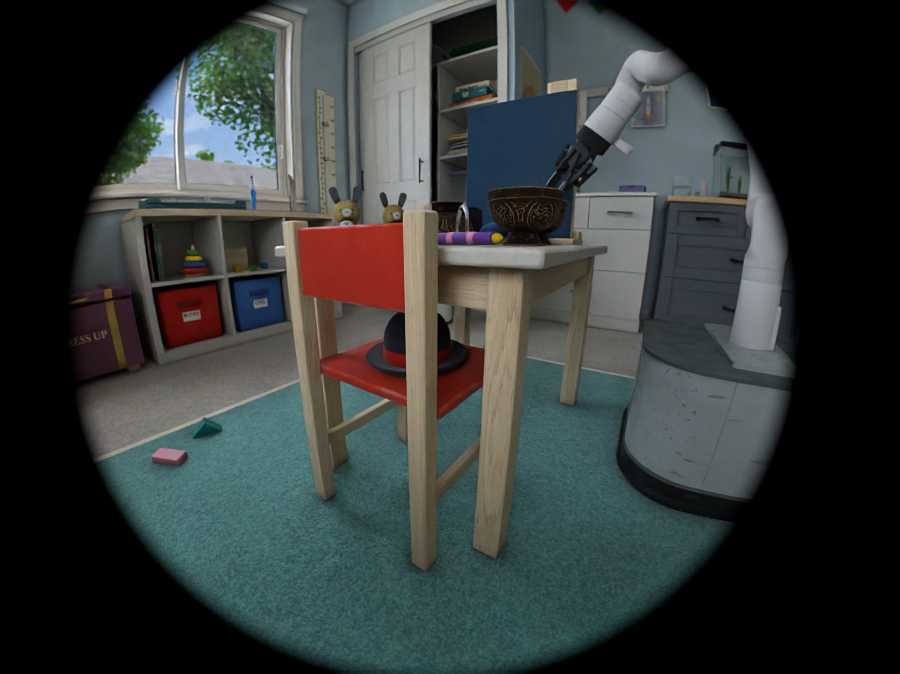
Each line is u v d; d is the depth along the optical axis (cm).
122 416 86.2
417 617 39.6
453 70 215.0
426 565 46.6
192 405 96.5
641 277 169.7
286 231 48.3
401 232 36.1
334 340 65.0
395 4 190.2
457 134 217.7
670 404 55.2
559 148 80.4
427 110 199.4
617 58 179.7
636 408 64.8
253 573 44.4
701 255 150.5
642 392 62.6
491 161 91.4
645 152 187.2
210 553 46.7
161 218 130.4
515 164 87.8
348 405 98.9
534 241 48.5
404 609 40.8
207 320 147.2
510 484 47.0
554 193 44.3
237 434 81.9
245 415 91.5
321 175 225.3
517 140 85.9
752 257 55.3
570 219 83.2
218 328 152.3
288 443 79.3
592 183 209.8
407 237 34.7
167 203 126.5
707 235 147.8
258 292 165.5
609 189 204.8
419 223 33.4
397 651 34.7
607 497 61.0
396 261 37.4
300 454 75.2
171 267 154.6
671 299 163.1
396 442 80.8
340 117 230.5
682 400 53.1
